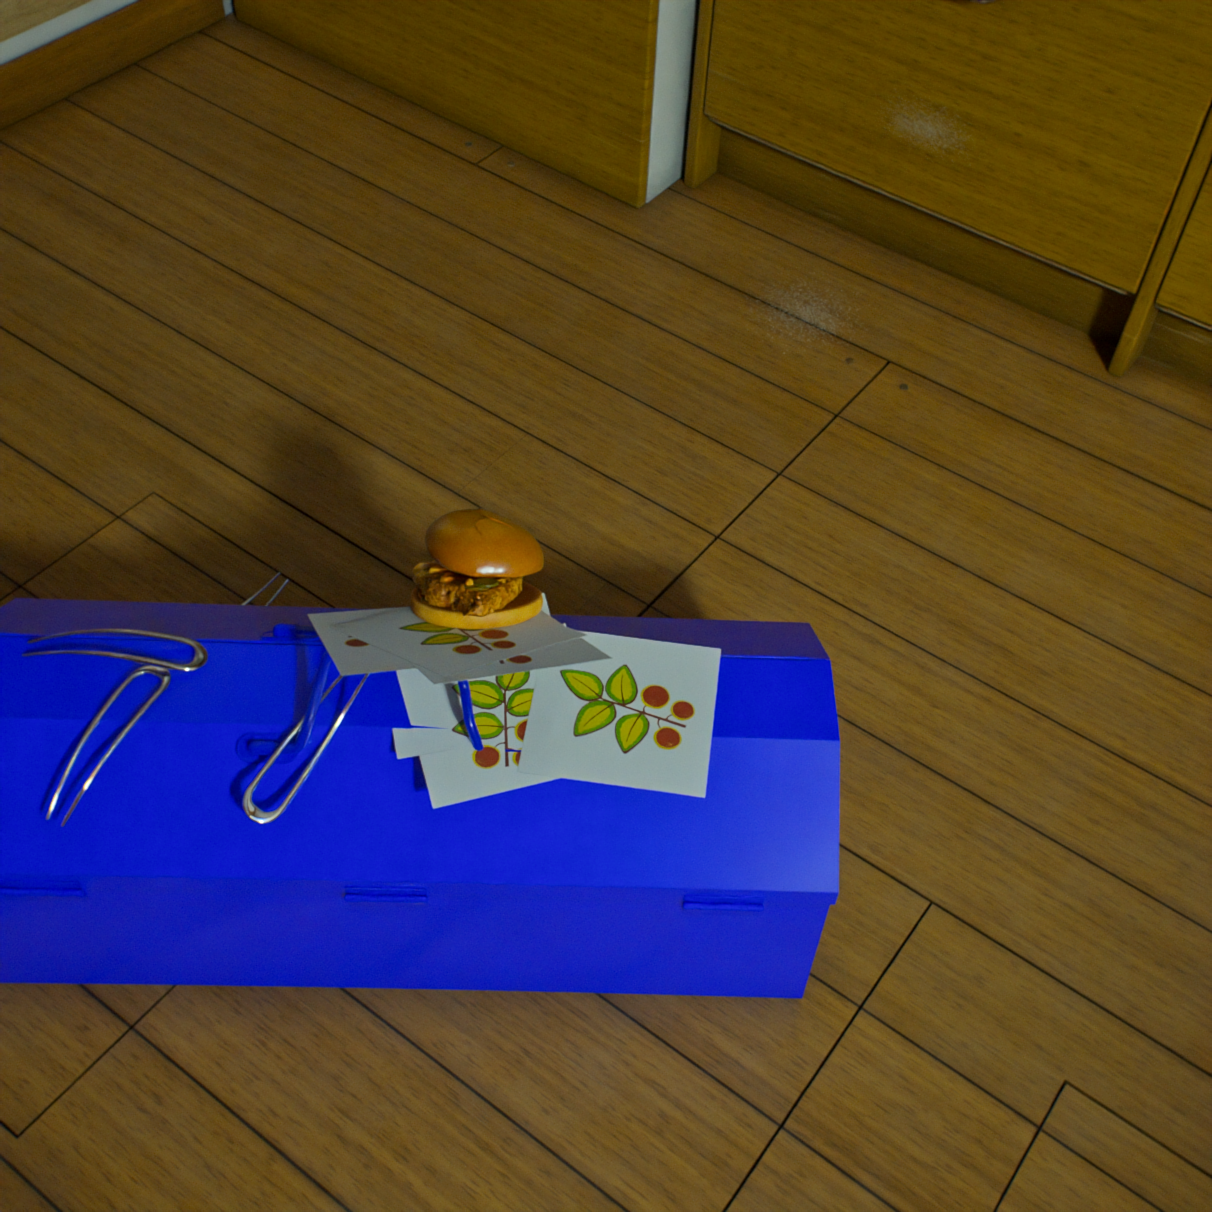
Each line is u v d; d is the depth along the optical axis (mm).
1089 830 1269
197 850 1022
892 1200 1059
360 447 1547
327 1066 1108
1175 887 1236
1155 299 1592
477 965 1119
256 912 1060
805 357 1670
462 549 1040
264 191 1839
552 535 1474
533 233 1805
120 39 1978
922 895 1222
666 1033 1134
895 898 1218
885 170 1686
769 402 1618
